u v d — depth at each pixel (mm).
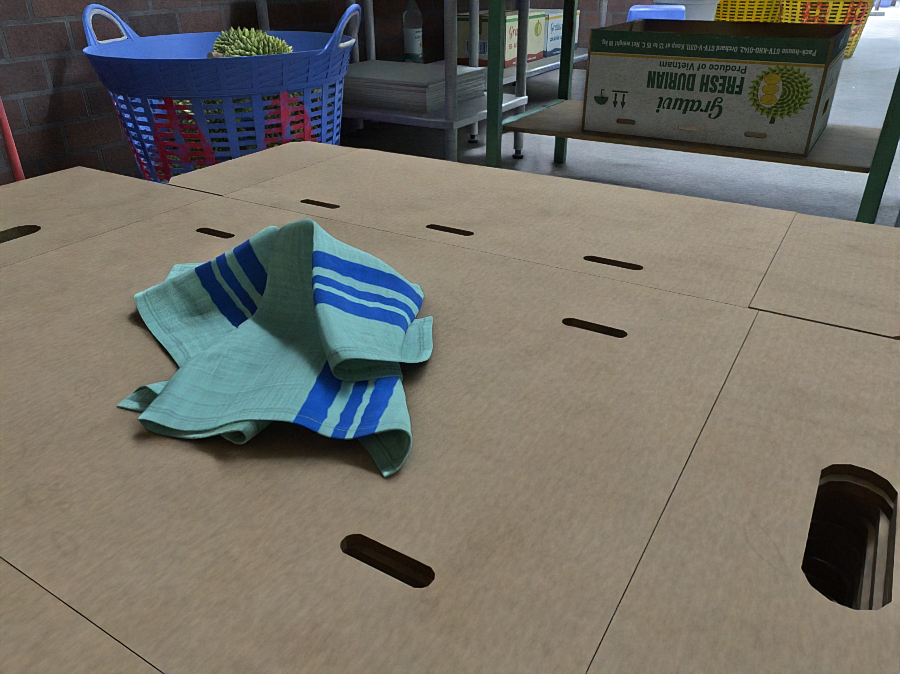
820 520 388
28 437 395
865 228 682
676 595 292
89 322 521
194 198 793
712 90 1764
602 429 396
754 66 1692
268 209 755
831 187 2266
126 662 267
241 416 385
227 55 1795
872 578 323
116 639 277
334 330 422
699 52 1744
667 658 266
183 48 2139
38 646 274
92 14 1901
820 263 605
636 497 346
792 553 312
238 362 439
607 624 280
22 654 271
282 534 326
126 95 1708
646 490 350
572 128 2037
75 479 363
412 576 312
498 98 2024
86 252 648
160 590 298
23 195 811
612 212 733
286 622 283
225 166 916
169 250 650
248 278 528
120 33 2074
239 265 524
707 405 416
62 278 595
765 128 1736
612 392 429
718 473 361
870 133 1937
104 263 624
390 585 299
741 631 276
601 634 276
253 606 290
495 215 729
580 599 291
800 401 418
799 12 4960
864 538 366
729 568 305
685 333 496
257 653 270
